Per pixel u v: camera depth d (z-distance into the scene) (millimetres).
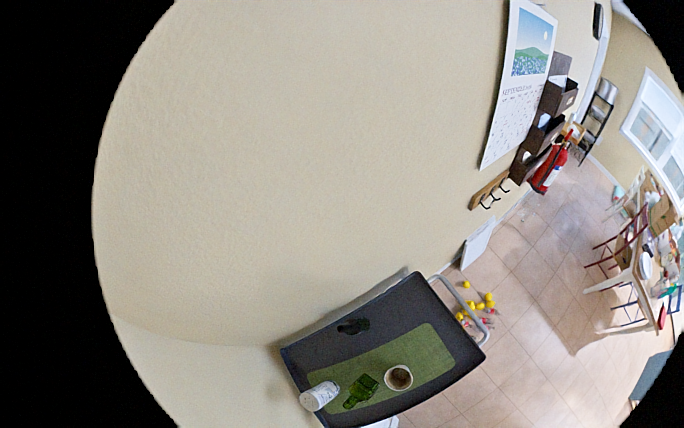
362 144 216
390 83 173
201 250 148
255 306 309
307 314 520
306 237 272
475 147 380
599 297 997
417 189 365
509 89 269
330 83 139
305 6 68
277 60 94
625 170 1317
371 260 485
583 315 978
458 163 386
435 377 476
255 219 188
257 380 355
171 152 69
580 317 981
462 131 310
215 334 270
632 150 1048
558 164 813
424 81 192
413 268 839
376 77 159
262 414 231
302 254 294
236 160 130
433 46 157
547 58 245
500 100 280
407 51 150
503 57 213
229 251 185
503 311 1230
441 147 311
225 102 88
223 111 92
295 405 396
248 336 392
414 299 650
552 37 191
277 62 95
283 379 478
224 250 178
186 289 149
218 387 178
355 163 231
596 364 604
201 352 220
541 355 927
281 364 546
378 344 570
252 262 228
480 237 1196
